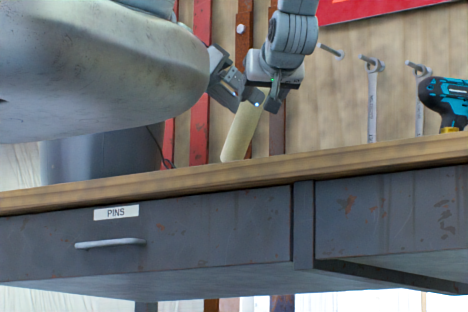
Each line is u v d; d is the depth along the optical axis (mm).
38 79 1717
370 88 2794
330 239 2202
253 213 2306
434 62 2752
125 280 2628
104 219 2516
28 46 1655
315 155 2212
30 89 1748
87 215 2544
